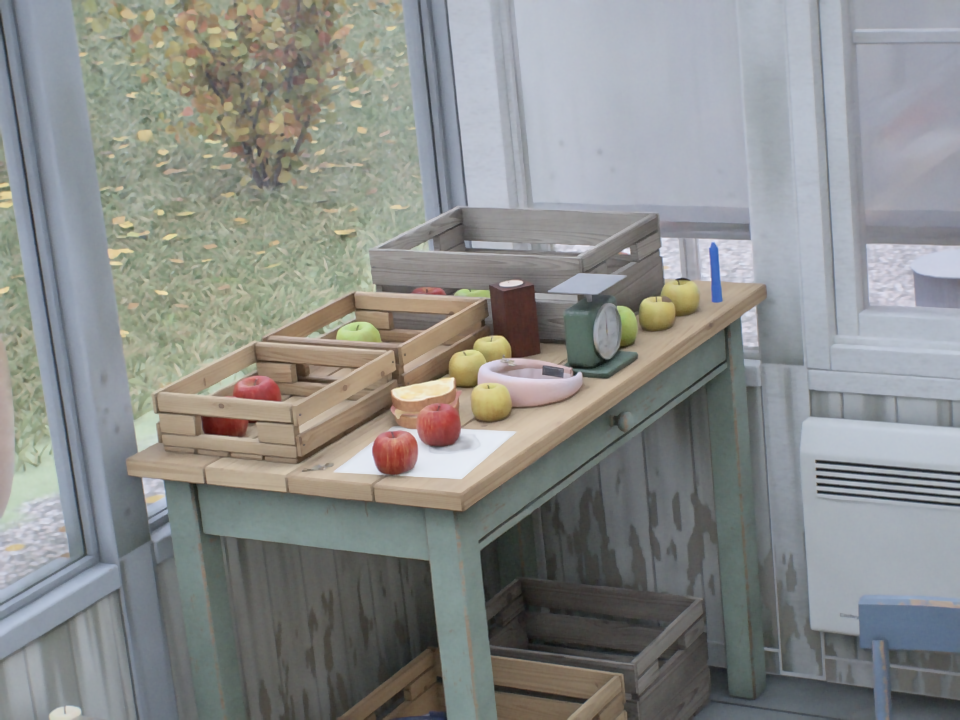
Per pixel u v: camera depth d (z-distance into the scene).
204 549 3.502
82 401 3.439
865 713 4.114
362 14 11.382
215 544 3.525
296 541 3.408
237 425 3.465
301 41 7.979
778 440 4.151
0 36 3.285
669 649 4.233
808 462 4.052
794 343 4.076
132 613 3.545
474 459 3.306
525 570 4.381
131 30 7.712
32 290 3.421
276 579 3.880
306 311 6.857
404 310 3.860
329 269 7.367
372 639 4.151
